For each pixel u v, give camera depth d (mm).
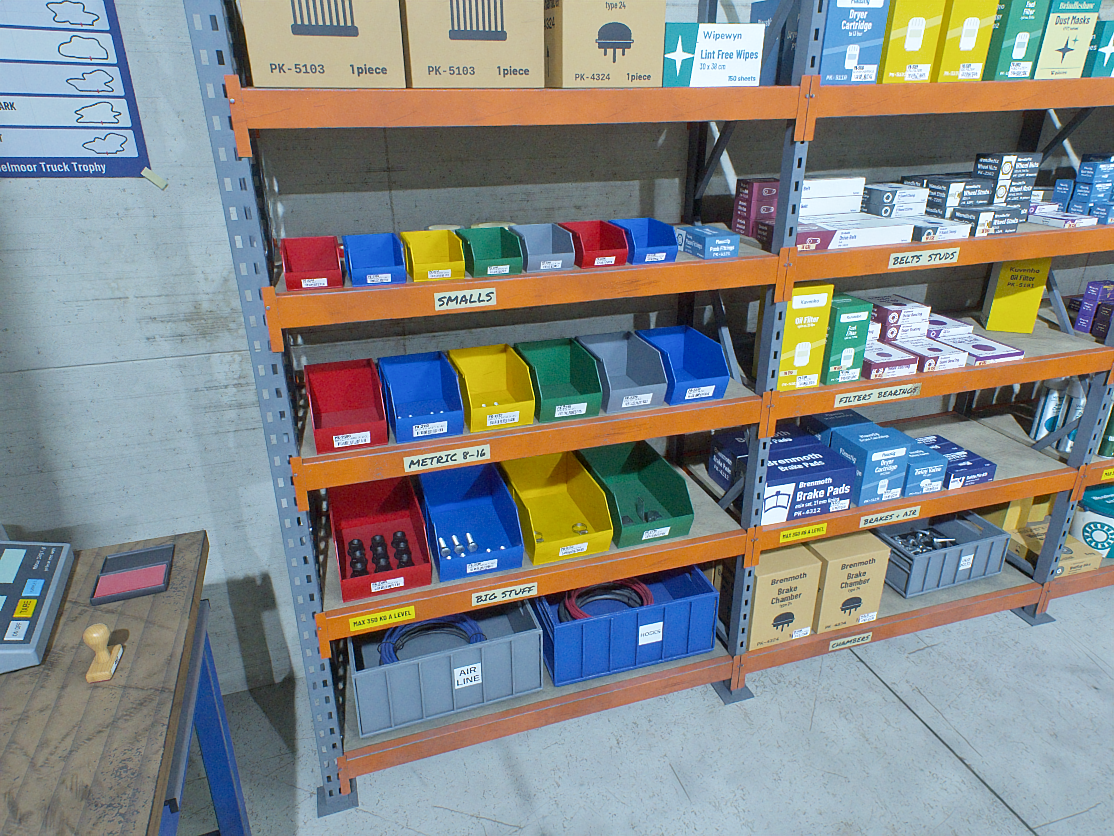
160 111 1697
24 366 1806
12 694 1083
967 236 1939
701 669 2211
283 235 1871
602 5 1474
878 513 2194
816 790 2004
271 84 1370
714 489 2295
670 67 1596
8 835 886
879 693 2316
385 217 1929
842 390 1974
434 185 1937
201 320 1886
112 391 1885
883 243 1872
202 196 1784
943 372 2072
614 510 1982
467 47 1476
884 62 1697
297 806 1965
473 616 2407
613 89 1493
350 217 1903
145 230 1775
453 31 1458
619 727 2190
